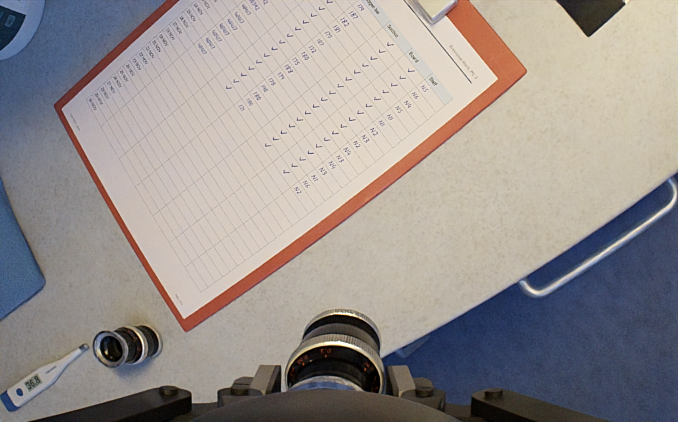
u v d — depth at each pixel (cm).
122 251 57.6
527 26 50.6
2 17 61.3
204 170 56.3
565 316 122.5
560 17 49.9
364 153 52.2
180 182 56.8
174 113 58.4
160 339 54.0
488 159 49.4
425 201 50.3
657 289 117.3
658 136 45.4
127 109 60.0
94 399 55.3
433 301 48.2
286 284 52.2
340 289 50.8
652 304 116.8
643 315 116.9
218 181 55.7
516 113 49.5
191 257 54.9
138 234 57.0
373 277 50.2
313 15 56.1
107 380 55.3
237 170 55.3
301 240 52.3
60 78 63.8
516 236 47.4
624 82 47.2
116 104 60.5
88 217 59.5
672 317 114.6
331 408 9.5
